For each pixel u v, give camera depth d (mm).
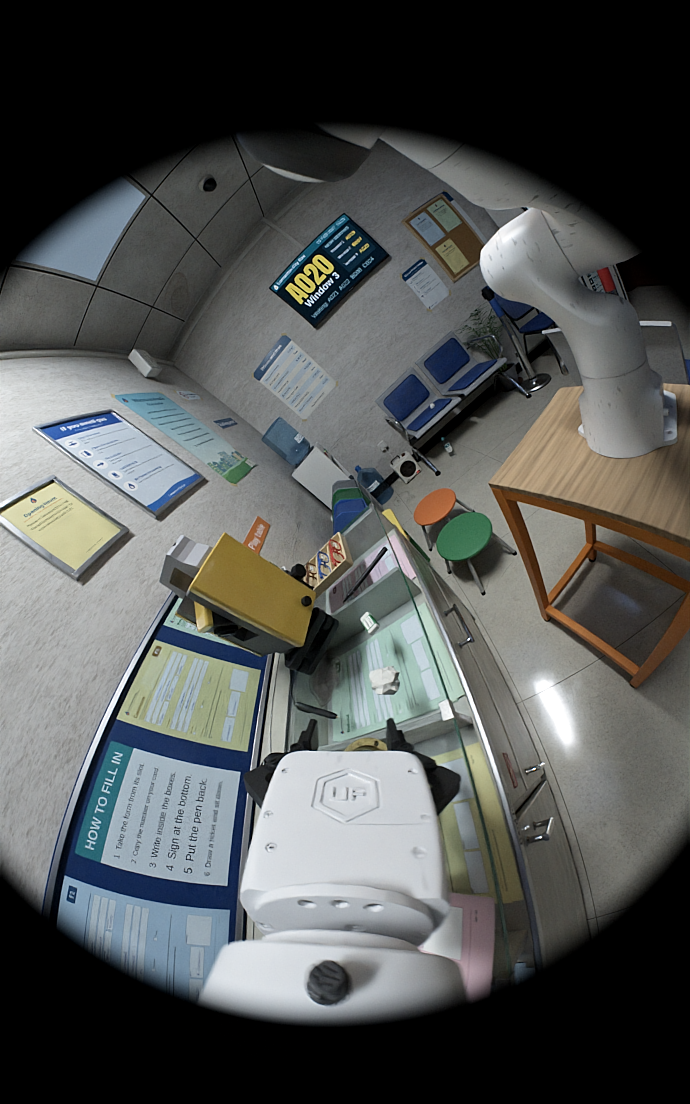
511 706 578
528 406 1442
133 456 779
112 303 729
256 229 966
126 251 500
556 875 166
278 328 1587
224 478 1219
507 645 890
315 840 75
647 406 155
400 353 1746
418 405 1978
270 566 408
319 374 1876
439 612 472
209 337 1567
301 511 1726
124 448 759
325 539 1737
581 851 289
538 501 367
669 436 157
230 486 1217
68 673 330
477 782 234
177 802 304
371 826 81
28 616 308
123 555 571
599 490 253
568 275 109
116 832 213
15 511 347
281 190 690
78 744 276
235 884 236
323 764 130
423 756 152
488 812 200
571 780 449
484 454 1623
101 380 830
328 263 1196
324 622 484
